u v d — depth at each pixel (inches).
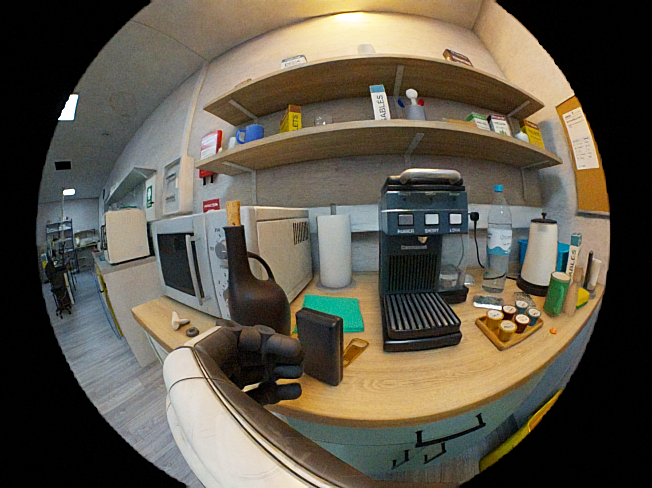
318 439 7.28
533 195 18.25
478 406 3.57
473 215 21.05
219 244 11.75
